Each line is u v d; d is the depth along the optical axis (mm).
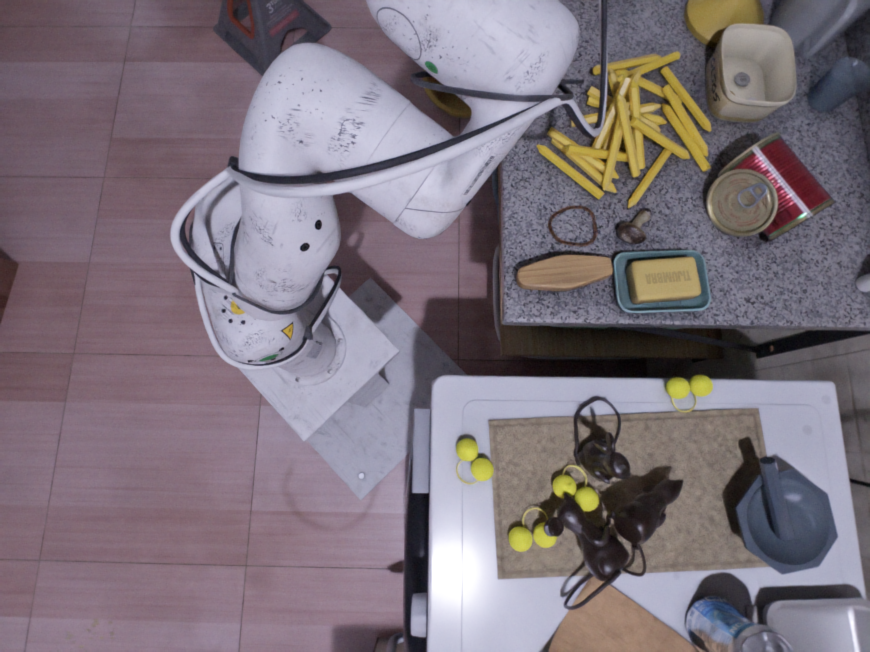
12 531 1460
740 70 769
